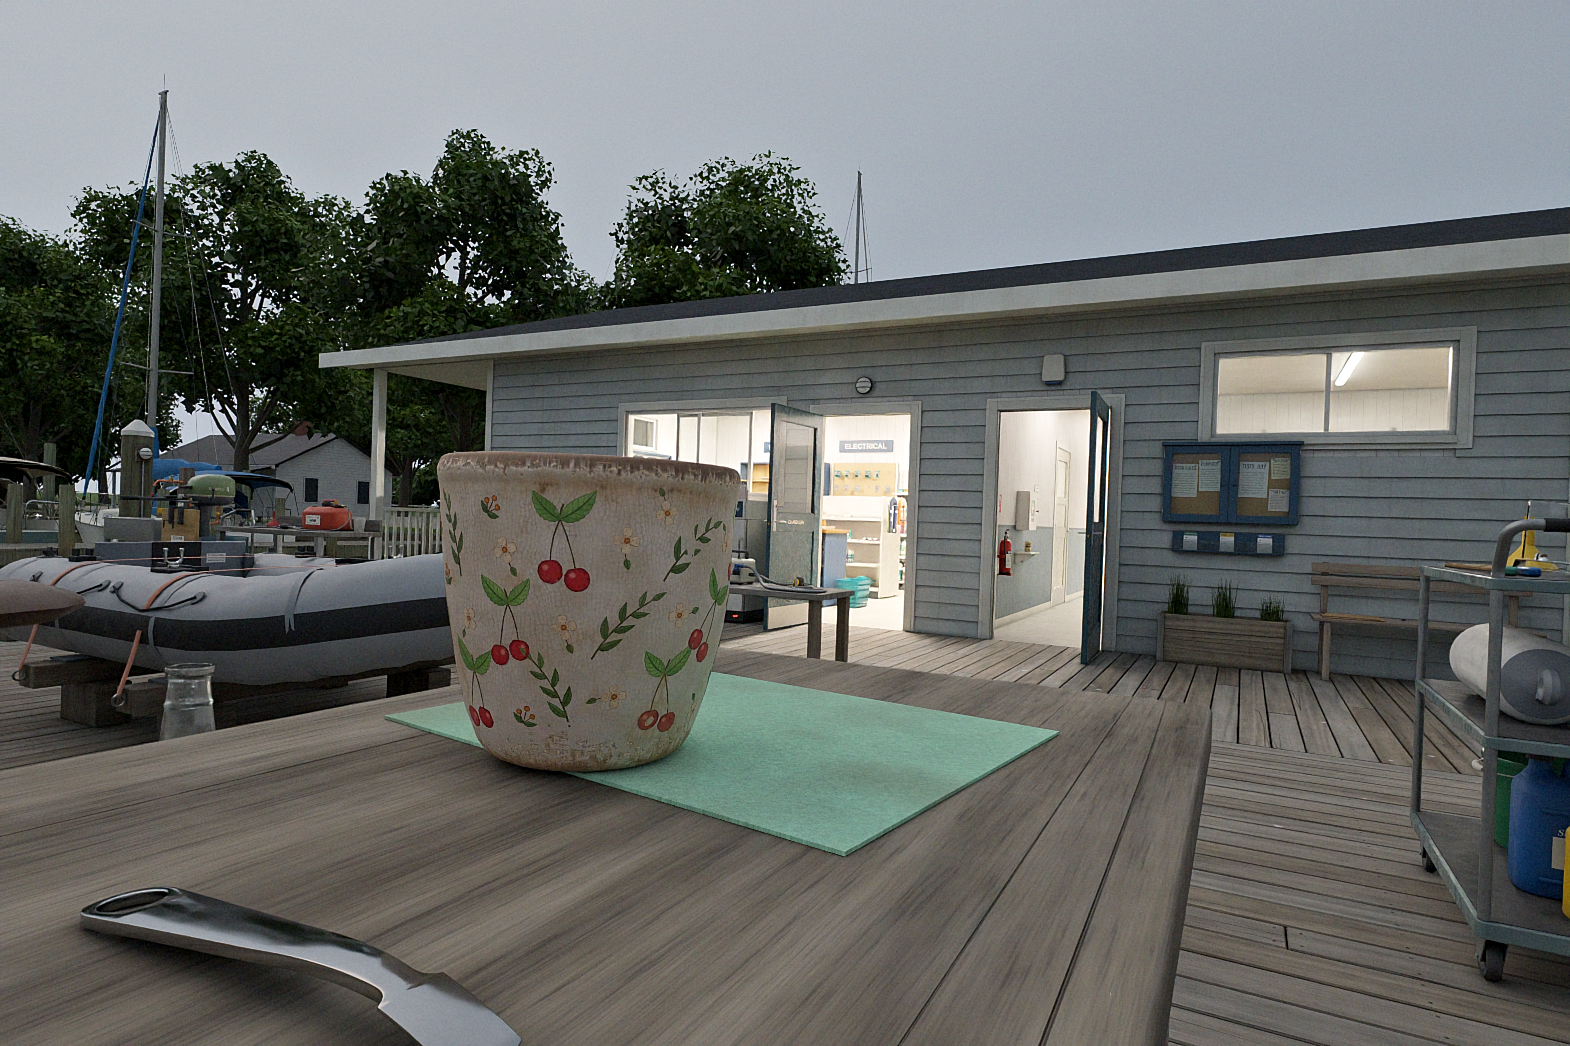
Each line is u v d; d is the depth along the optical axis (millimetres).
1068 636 8250
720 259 23402
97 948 312
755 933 341
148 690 3313
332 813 456
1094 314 7446
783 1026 279
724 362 9240
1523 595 5954
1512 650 2110
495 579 502
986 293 7306
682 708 550
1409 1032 1801
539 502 492
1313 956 2112
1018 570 9493
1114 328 7370
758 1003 292
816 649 4732
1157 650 6886
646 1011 285
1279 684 5987
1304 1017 1842
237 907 321
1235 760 3926
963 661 6510
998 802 513
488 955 317
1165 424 7179
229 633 3136
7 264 46002
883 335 8380
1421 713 2734
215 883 368
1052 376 7547
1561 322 5982
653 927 343
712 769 551
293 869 385
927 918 359
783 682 867
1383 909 2397
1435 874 2662
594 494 493
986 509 7861
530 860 404
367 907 351
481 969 307
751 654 1038
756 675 900
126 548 4395
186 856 395
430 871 388
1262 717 4877
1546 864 2093
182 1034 264
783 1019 283
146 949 312
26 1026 265
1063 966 323
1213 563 6993
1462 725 2149
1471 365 6209
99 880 367
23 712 4019
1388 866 2714
